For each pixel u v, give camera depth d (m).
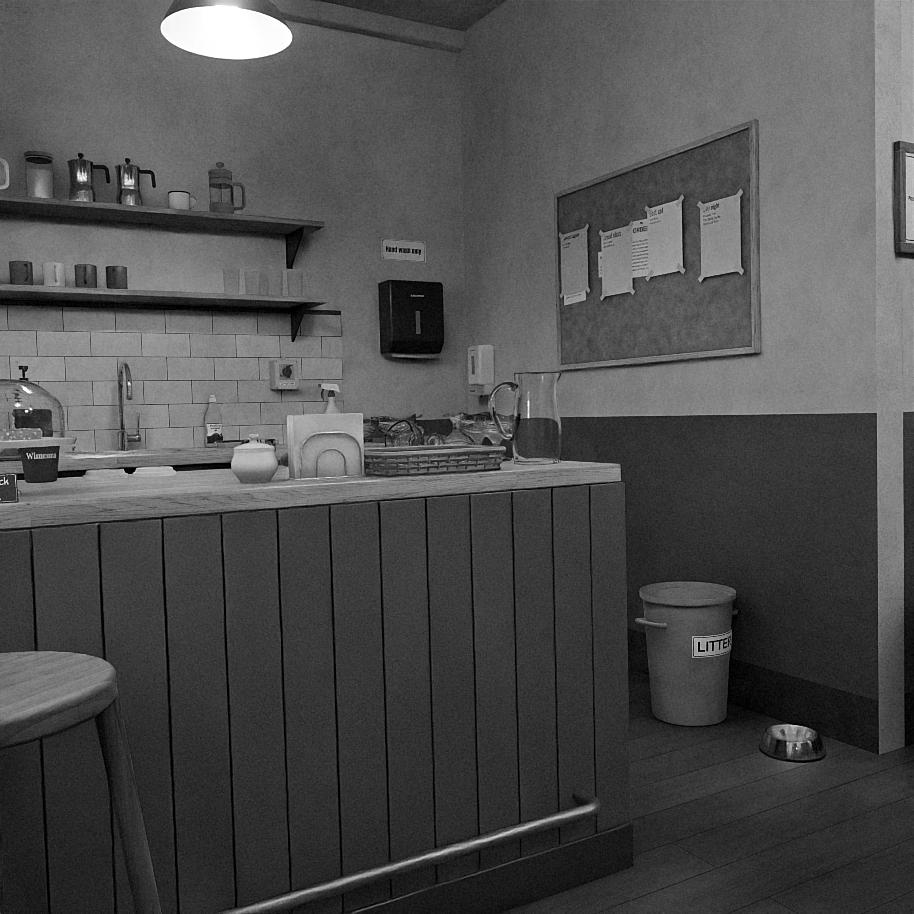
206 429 3.915
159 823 1.551
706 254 3.152
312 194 4.207
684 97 3.245
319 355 4.237
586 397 3.808
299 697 1.669
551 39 3.902
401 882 1.784
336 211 4.268
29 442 1.507
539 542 1.925
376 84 4.351
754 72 2.970
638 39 3.436
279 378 4.060
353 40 4.287
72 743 1.479
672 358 3.325
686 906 1.902
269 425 4.127
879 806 2.347
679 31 3.251
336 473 1.818
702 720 2.961
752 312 2.993
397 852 1.778
